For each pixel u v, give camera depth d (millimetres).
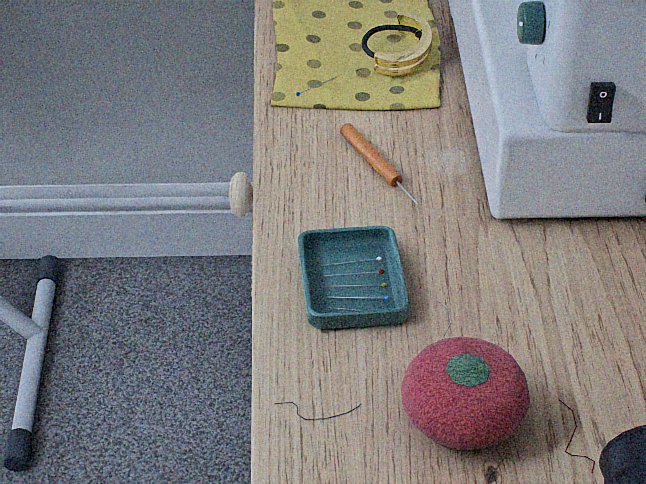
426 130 911
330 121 918
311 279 796
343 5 1024
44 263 1859
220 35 1679
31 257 1906
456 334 768
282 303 786
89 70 1708
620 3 728
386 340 764
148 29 1669
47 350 1775
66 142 1786
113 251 1904
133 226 1872
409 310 782
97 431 1673
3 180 1827
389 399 731
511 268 810
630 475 607
